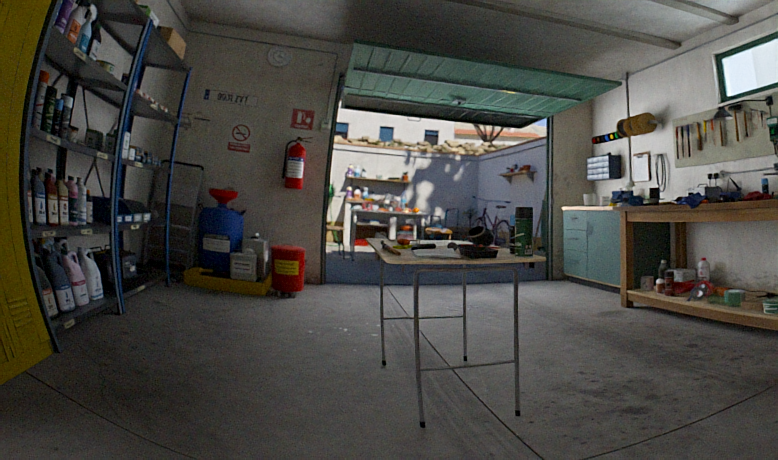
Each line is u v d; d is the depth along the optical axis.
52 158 1.152
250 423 0.777
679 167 3.740
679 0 3.156
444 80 3.651
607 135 4.625
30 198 0.641
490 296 3.429
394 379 1.473
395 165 7.617
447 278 4.214
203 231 2.574
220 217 2.666
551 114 4.763
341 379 1.370
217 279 2.348
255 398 0.975
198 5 3.026
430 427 1.076
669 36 3.913
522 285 4.004
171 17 2.812
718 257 3.173
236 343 1.460
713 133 3.475
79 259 0.997
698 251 3.367
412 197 7.582
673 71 4.085
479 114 4.859
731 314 2.223
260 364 1.305
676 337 2.192
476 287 3.810
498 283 4.075
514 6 3.277
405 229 6.993
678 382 1.517
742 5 3.265
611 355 1.940
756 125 3.110
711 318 2.337
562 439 1.052
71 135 1.071
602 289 3.771
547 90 3.984
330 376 1.377
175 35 2.325
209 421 0.665
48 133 0.818
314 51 3.861
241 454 0.556
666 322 2.541
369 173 7.338
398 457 0.833
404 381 1.467
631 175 4.345
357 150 7.339
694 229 3.466
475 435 1.053
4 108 0.490
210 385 0.931
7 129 0.505
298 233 3.298
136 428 0.325
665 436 1.037
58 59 1.131
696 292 2.608
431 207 7.691
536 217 5.951
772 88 3.131
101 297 1.058
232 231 2.714
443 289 3.616
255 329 1.743
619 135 4.494
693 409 1.229
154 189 2.724
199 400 0.775
